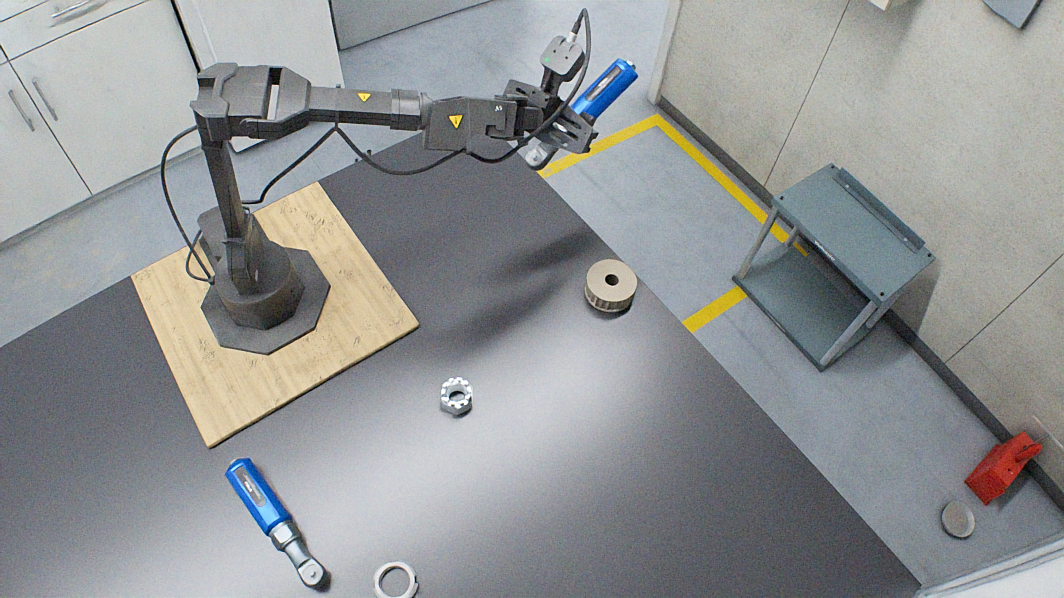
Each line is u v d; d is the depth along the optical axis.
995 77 1.505
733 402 1.047
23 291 2.093
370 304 1.095
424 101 0.788
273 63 2.240
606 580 0.890
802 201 1.921
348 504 0.926
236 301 0.988
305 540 0.894
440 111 0.796
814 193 1.942
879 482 1.907
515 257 1.175
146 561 0.857
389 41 2.886
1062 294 1.599
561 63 0.853
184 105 2.261
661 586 0.889
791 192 1.937
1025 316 1.732
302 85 0.762
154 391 0.997
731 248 2.356
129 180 2.357
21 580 0.819
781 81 2.131
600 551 0.912
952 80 1.615
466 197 1.244
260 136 0.735
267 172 2.433
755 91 2.252
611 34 2.996
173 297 1.079
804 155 2.203
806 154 2.193
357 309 1.088
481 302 1.122
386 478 0.951
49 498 0.889
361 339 1.059
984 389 1.971
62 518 0.875
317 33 2.260
